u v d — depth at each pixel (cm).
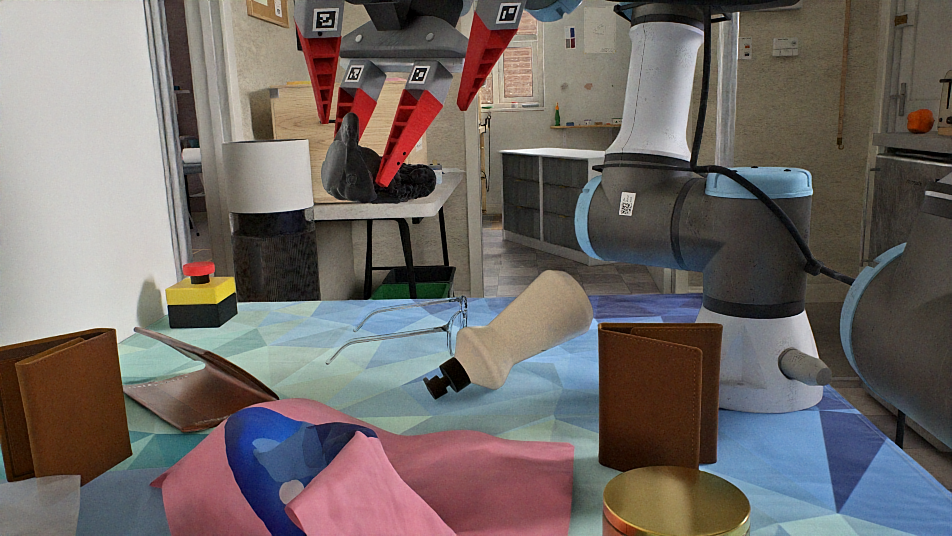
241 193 209.3
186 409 71.0
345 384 77.6
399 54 53.0
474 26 46.7
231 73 231.6
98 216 90.7
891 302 35.7
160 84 105.6
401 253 400.8
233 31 237.9
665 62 74.1
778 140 378.0
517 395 73.0
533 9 63.9
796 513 50.5
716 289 68.9
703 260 69.9
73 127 86.0
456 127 385.4
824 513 50.4
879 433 62.0
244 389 76.1
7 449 58.0
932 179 215.8
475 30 46.7
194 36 229.4
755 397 66.6
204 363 85.8
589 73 732.1
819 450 59.4
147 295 102.2
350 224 397.2
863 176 379.5
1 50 74.2
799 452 59.2
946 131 220.7
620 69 729.7
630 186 73.8
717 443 61.3
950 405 30.4
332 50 42.4
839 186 381.1
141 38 102.2
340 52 55.9
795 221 65.4
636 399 54.9
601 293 426.9
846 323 39.5
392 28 51.9
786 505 51.6
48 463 54.6
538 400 71.5
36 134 79.4
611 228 75.1
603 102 737.1
